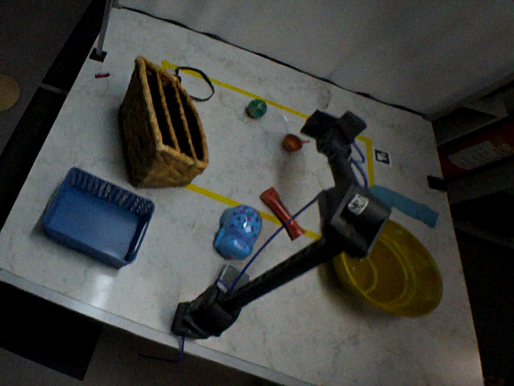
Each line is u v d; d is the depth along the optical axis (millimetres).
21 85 2263
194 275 960
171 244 1000
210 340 880
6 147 2049
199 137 1046
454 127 1372
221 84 1288
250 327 894
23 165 1995
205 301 764
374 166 1149
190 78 1293
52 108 2179
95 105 1214
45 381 1509
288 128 1209
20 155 2024
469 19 976
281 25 1235
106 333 1613
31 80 2284
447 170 1530
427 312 790
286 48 1308
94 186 1015
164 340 883
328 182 1111
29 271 956
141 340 1600
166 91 1118
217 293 765
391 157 1170
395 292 882
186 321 817
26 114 2156
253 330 890
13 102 2178
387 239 931
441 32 1029
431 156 1179
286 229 1028
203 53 1362
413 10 1006
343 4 1074
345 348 866
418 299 838
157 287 944
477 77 1096
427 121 1259
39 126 2116
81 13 2617
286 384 827
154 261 977
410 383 827
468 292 1717
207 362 1552
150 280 953
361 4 1046
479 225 1810
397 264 914
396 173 1138
